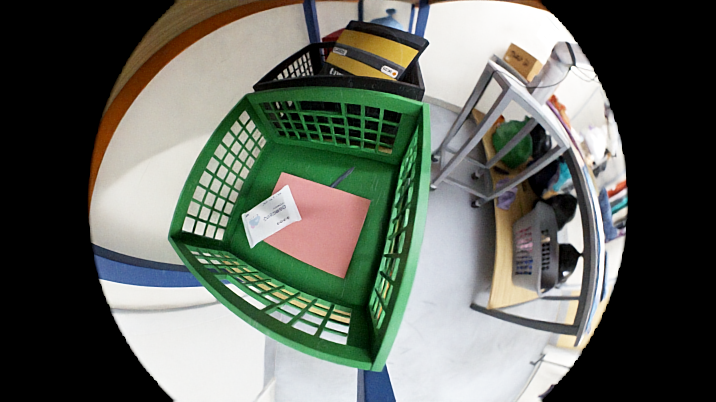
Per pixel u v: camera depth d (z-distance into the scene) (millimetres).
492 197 746
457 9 332
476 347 576
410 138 275
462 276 806
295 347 96
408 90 231
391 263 210
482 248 860
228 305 106
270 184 364
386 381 98
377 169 373
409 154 274
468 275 804
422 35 289
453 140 1186
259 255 303
